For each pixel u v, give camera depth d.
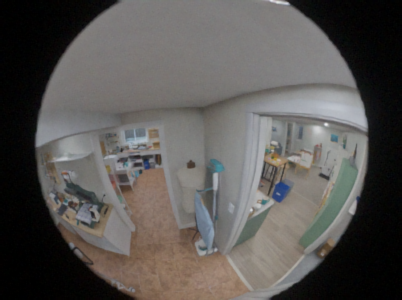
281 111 0.324
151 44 0.111
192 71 0.265
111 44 0.062
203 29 0.091
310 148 3.470
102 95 0.266
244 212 0.678
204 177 1.136
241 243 1.157
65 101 0.100
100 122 0.535
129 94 0.380
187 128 1.223
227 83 0.376
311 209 1.193
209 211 1.418
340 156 0.768
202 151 1.352
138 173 3.689
